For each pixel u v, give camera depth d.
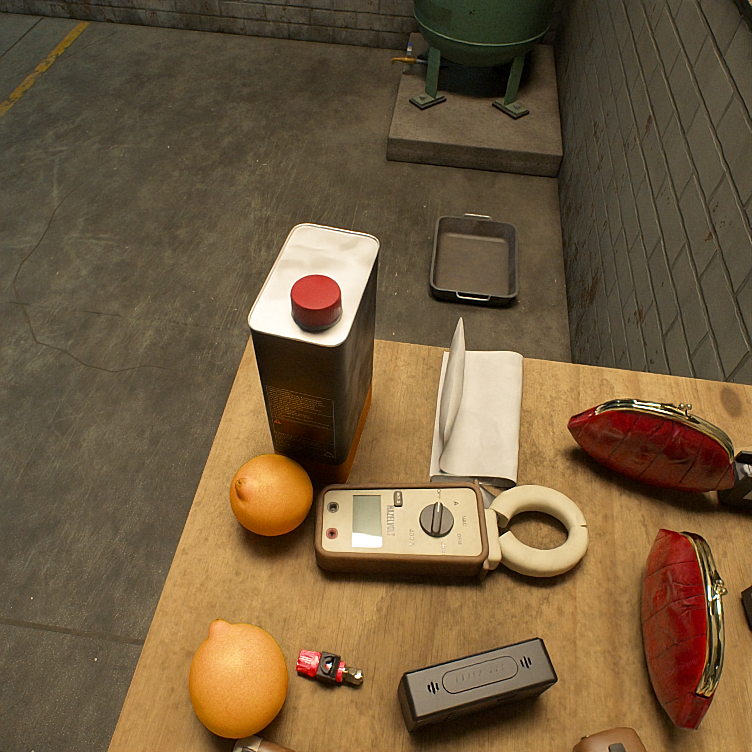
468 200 2.204
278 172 2.272
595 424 0.509
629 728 0.403
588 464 0.552
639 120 1.431
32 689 1.214
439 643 0.456
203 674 0.383
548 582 0.486
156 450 1.548
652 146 1.323
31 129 2.393
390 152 2.306
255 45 2.866
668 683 0.401
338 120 2.498
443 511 0.482
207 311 1.840
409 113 2.359
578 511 0.497
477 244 2.058
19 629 1.281
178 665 0.441
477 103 2.419
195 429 1.588
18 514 1.434
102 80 2.633
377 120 2.507
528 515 0.520
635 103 1.477
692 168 1.103
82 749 1.155
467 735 0.420
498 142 2.257
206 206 2.139
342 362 0.397
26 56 2.739
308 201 2.173
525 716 0.428
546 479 0.541
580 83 2.108
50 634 1.276
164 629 0.456
